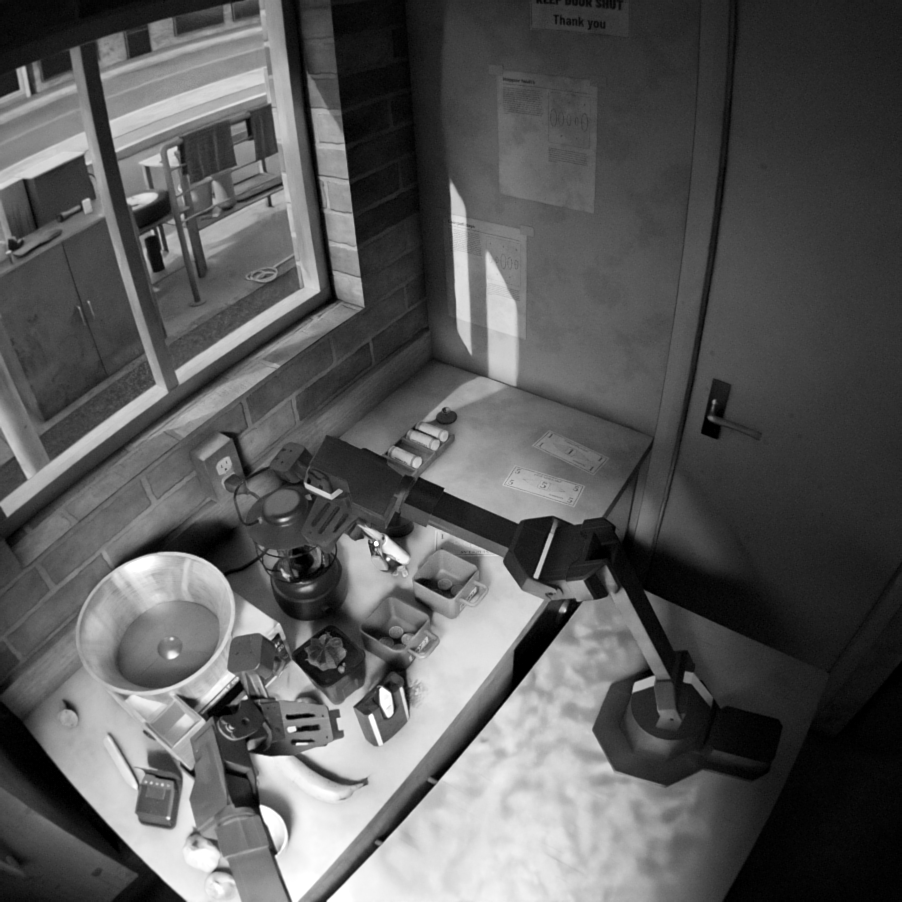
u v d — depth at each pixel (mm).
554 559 773
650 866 784
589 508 1337
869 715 1587
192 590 1007
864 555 1340
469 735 1121
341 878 874
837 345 1135
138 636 973
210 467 1187
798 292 1129
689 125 1054
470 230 1476
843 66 832
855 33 781
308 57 1154
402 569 1213
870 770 1586
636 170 1169
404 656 1050
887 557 1301
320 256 1444
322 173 1320
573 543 778
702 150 1069
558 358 1548
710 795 861
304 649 1019
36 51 724
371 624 1104
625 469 1416
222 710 641
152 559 1004
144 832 829
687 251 1207
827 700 1636
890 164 880
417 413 1592
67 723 955
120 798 871
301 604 1124
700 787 874
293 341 1395
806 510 1382
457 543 1285
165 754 943
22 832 714
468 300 1602
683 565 1711
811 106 911
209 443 1205
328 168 1303
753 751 858
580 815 863
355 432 1550
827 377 1184
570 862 805
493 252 1477
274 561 1266
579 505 1345
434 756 1003
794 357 1208
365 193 1348
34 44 715
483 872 802
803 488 1357
